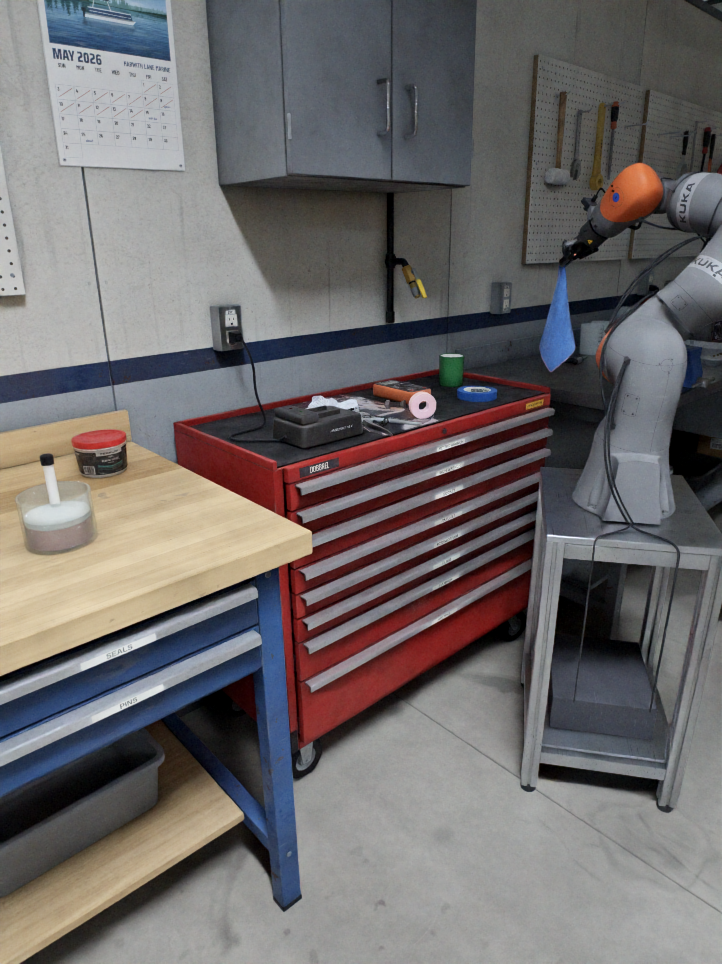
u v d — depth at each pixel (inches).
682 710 58.83
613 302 121.13
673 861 58.08
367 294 80.26
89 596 35.47
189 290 64.57
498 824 62.50
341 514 58.83
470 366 95.60
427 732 74.65
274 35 52.39
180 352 65.63
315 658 61.42
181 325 64.96
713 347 110.09
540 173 95.34
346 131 57.71
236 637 42.39
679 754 60.81
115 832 53.00
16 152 51.49
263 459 54.06
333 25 54.06
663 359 53.56
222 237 65.46
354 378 82.36
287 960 50.56
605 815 63.14
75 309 57.75
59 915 46.15
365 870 58.07
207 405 69.26
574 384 84.88
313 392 78.50
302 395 77.49
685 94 120.22
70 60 52.17
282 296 72.07
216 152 62.71
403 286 83.99
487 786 66.98
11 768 34.17
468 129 67.73
